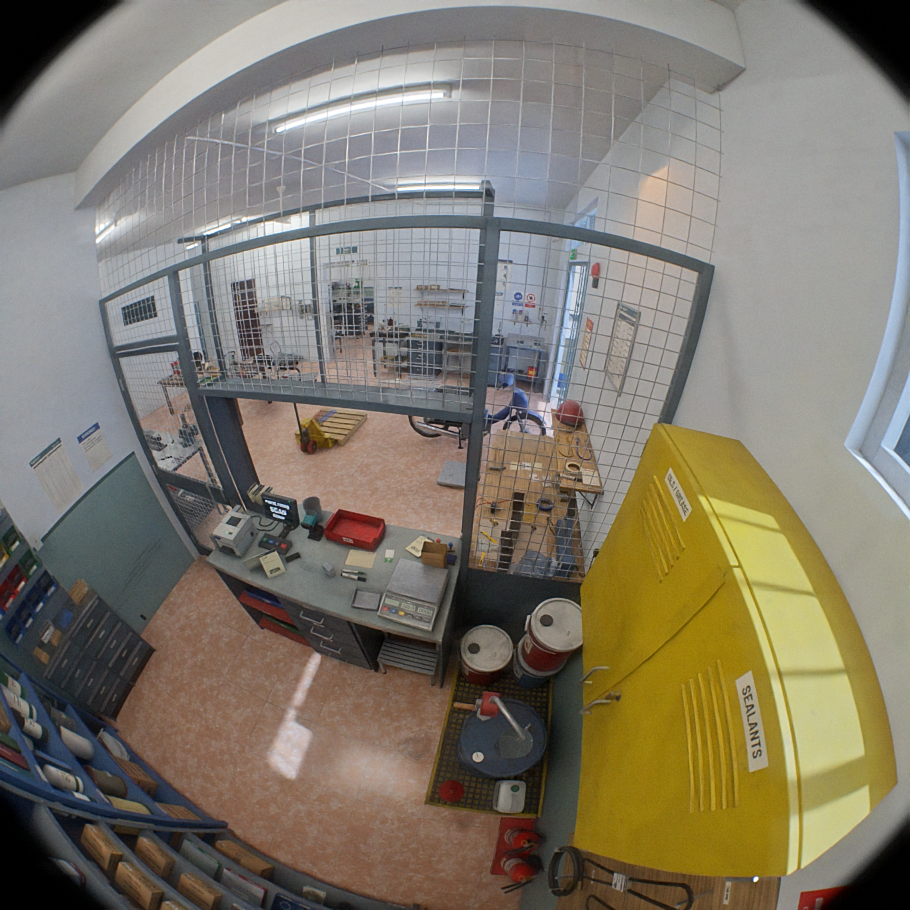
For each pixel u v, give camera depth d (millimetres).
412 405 1185
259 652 1857
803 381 400
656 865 143
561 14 251
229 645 1835
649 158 1009
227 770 1066
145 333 4255
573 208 3541
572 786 933
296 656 1900
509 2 236
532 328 5843
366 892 610
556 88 928
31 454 761
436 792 1171
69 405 1041
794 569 295
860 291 209
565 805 892
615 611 664
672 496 520
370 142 1855
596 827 326
